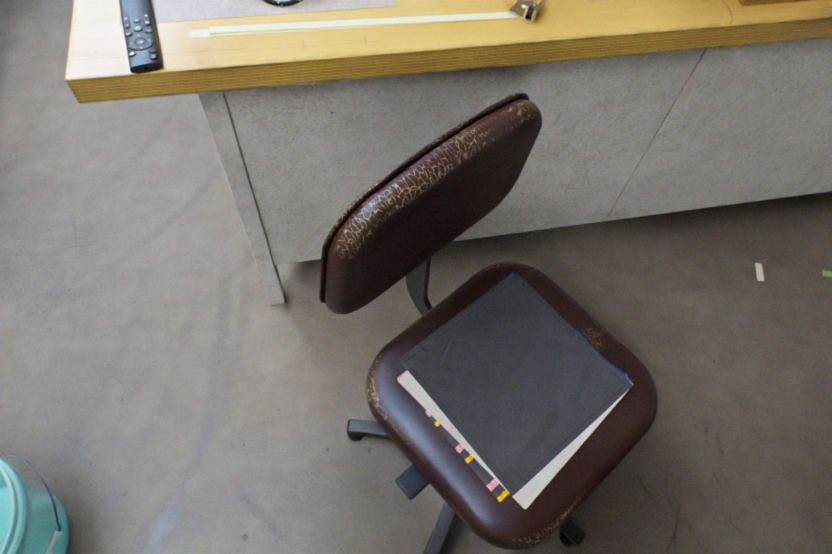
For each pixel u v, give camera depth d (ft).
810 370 5.401
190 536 4.401
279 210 4.189
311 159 3.796
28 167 5.883
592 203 4.932
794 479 4.912
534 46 3.156
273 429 4.818
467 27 3.143
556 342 3.544
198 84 2.945
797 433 5.105
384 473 4.712
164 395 4.890
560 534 4.569
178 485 4.564
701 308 5.635
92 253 5.473
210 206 5.809
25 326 5.092
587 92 3.759
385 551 4.442
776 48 3.749
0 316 5.120
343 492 4.622
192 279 5.416
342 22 3.076
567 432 3.287
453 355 3.459
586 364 3.489
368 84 3.350
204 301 5.319
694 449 4.976
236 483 4.600
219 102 3.237
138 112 6.318
